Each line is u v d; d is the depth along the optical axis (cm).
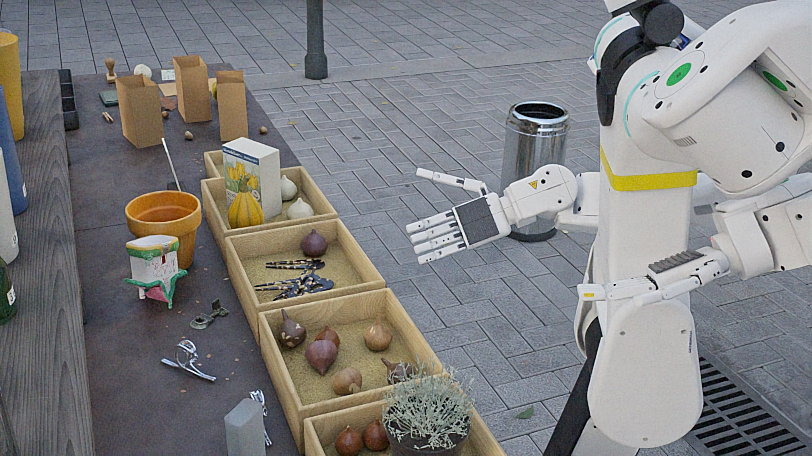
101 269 157.2
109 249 164.0
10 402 88.1
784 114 75.7
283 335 128.7
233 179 168.4
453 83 503.0
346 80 502.0
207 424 119.9
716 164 77.5
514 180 317.9
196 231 157.6
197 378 129.2
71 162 200.8
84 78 258.0
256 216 159.2
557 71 532.3
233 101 211.8
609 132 101.9
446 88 494.2
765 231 91.9
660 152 87.0
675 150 84.0
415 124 440.1
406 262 309.7
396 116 449.2
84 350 96.9
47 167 141.9
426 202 355.5
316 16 483.8
